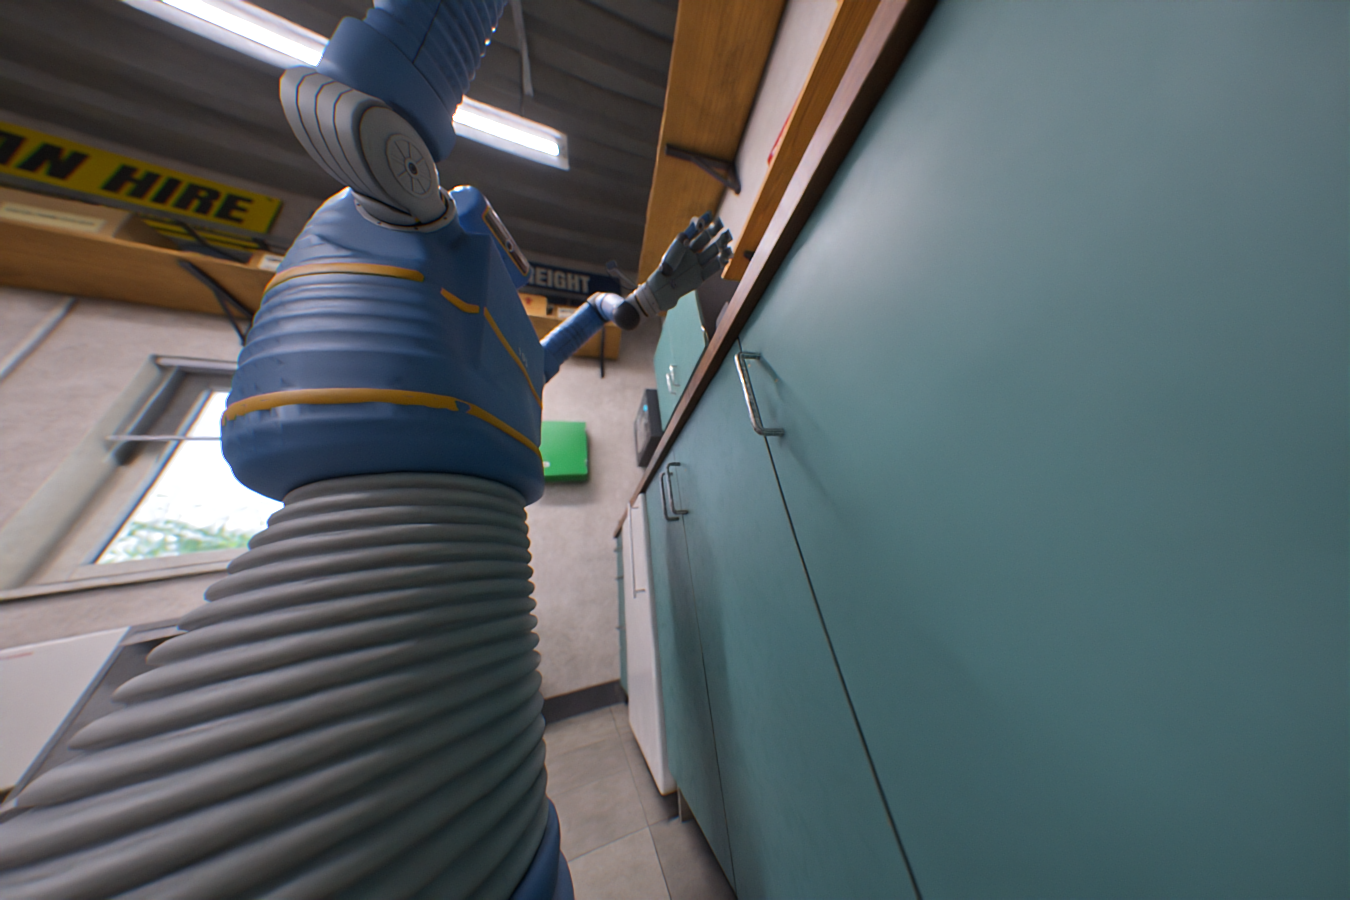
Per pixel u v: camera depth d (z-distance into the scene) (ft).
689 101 5.406
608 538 7.491
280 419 1.525
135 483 6.666
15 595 5.545
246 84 8.055
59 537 6.271
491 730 1.432
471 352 1.896
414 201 1.975
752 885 1.772
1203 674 0.568
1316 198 0.512
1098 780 0.664
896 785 0.995
